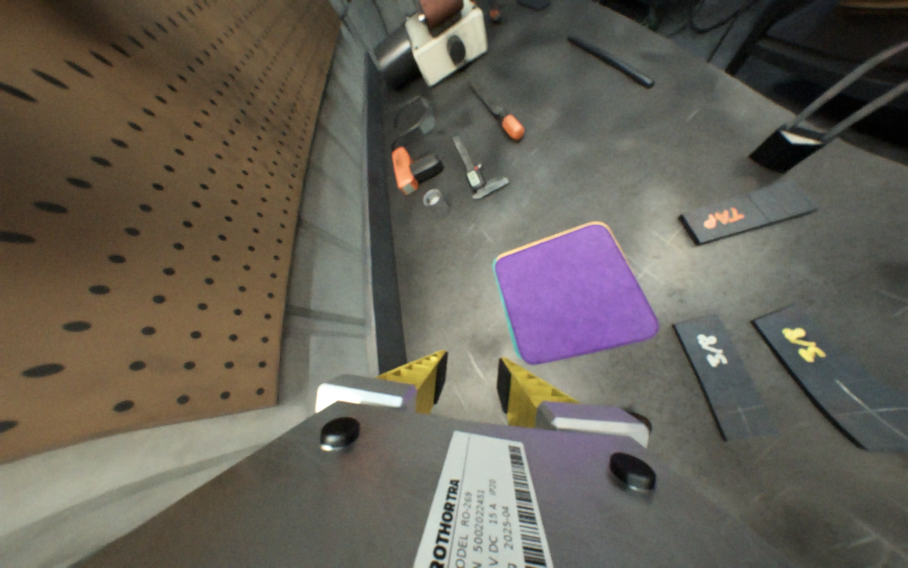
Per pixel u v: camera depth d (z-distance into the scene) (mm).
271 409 179
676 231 250
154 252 123
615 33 380
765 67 972
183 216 144
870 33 668
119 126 121
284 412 188
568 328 265
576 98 371
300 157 289
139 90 135
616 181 299
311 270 276
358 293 350
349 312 317
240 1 249
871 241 172
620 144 312
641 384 223
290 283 242
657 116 299
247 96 227
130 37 139
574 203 316
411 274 408
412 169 449
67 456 86
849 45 680
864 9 689
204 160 168
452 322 343
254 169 215
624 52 358
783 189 204
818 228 190
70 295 89
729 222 220
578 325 261
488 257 350
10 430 73
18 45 103
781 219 200
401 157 476
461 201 410
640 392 222
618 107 331
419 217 445
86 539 87
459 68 559
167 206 136
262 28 277
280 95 281
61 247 91
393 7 1488
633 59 345
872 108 155
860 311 163
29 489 80
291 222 245
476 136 448
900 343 152
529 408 63
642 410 216
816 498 146
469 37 495
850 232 179
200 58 182
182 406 114
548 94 402
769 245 205
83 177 103
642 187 281
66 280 89
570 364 259
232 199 185
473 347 316
